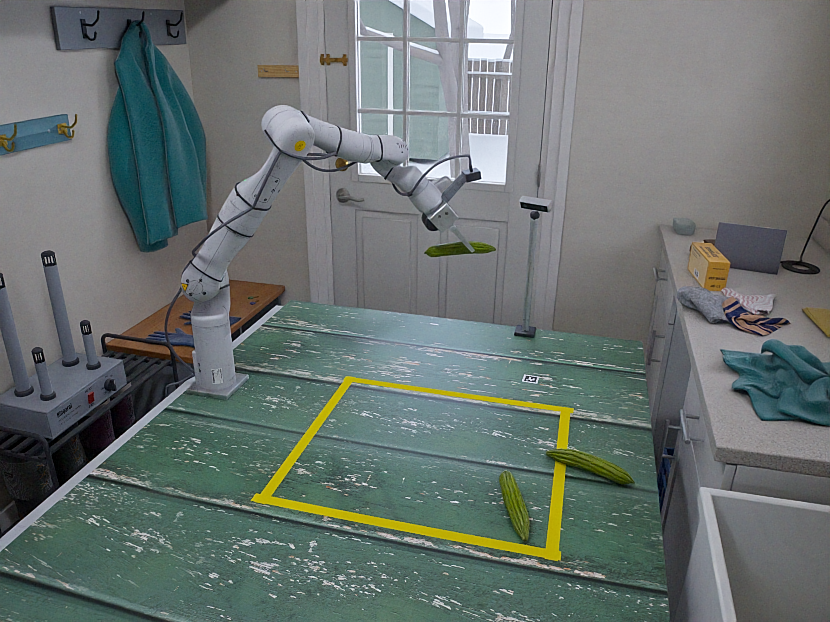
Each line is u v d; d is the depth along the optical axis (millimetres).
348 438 1499
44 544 1166
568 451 1404
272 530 1218
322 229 3049
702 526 1122
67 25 2181
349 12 2653
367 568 1135
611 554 1171
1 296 1883
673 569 1650
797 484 1208
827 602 1193
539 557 1164
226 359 1647
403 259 3017
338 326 2059
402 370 1801
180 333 2662
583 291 2849
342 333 2013
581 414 1605
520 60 2556
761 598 1227
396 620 1034
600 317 2874
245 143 2997
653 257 2715
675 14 2358
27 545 1161
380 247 3024
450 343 1959
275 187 1448
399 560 1154
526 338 1997
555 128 2613
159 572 1115
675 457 1792
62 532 1196
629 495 1323
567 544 1194
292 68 2789
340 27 2691
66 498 1285
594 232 2740
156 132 2538
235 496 1305
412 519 1253
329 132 1505
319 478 1364
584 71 2514
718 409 1342
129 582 1091
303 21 2699
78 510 1253
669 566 1710
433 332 2028
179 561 1140
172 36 2711
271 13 2739
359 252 3068
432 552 1173
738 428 1277
